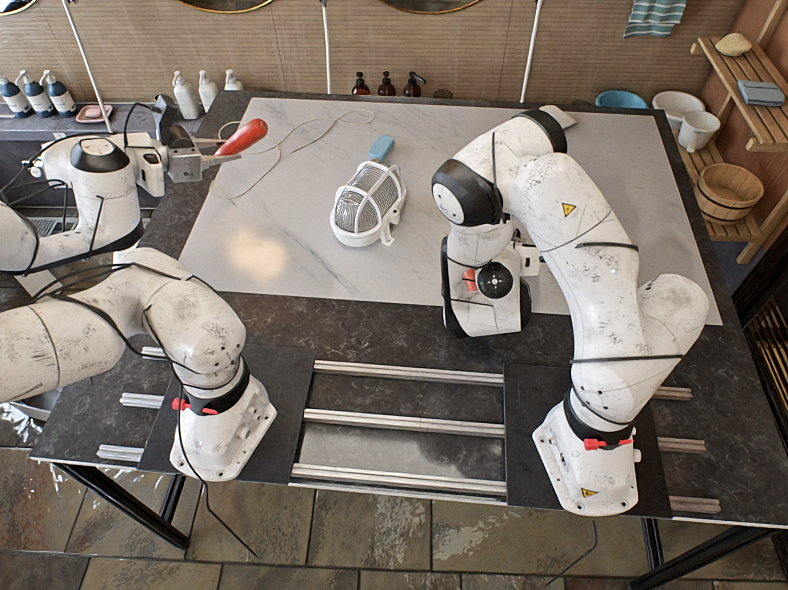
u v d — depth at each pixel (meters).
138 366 1.168
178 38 2.129
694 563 1.259
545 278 1.303
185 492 1.830
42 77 2.151
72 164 0.847
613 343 0.696
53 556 1.708
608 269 0.694
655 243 1.369
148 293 0.766
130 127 2.261
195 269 1.333
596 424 0.882
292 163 1.577
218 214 1.451
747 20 1.912
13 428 1.978
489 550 1.709
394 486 1.005
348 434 1.068
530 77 2.209
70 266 2.458
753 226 1.786
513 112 1.720
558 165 0.684
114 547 1.724
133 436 1.070
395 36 2.094
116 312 0.701
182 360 0.750
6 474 1.871
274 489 1.834
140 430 1.078
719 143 2.086
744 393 1.111
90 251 0.877
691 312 0.741
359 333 1.214
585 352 0.719
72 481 1.856
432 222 1.423
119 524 1.767
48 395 2.052
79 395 1.126
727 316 1.230
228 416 0.964
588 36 2.063
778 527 0.962
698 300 0.756
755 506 0.973
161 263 0.803
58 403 1.115
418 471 1.022
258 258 1.353
